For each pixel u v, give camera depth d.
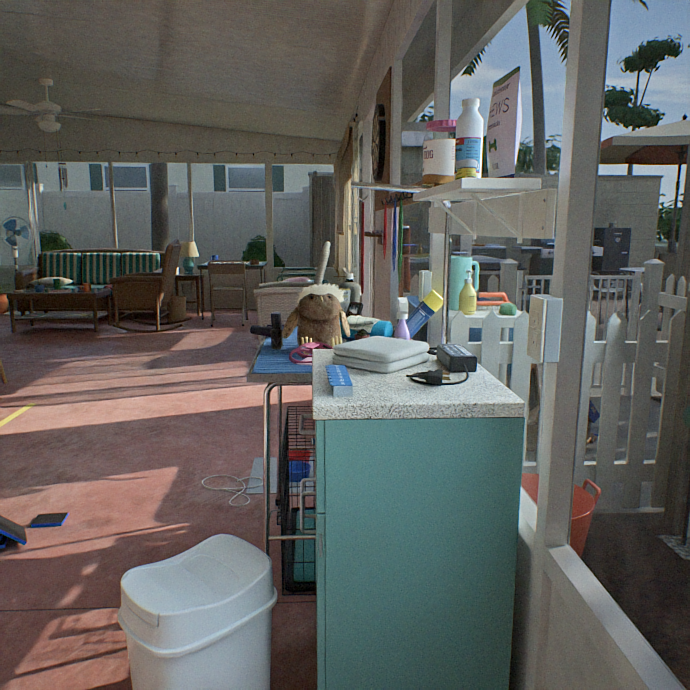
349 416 1.215
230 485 2.969
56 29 4.502
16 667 1.742
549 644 1.221
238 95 6.268
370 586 1.288
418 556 1.282
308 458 3.205
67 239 10.603
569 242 1.084
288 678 1.703
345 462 1.233
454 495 1.260
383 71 3.793
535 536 1.241
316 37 4.090
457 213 1.811
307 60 4.679
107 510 2.703
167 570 1.457
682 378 2.448
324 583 1.283
